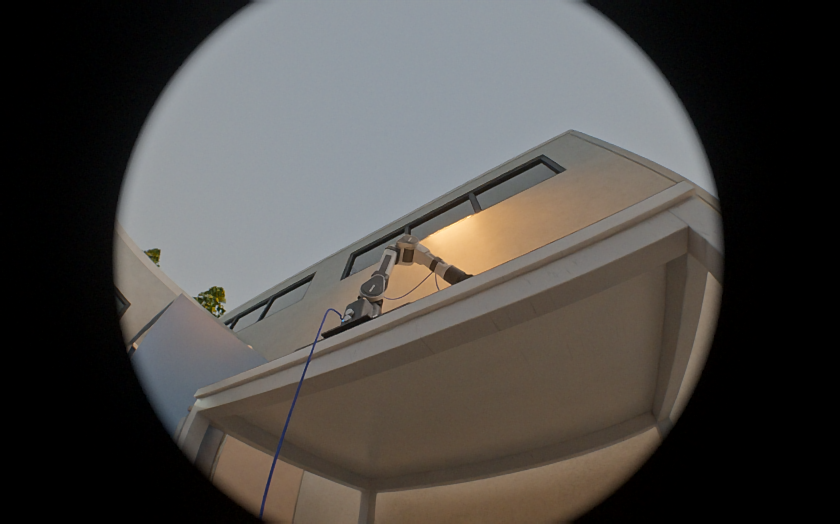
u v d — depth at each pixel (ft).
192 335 5.315
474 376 1.854
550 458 2.614
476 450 2.729
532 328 1.562
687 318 1.313
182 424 3.175
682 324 1.341
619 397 2.130
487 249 6.813
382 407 2.128
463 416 2.222
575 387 1.981
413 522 3.114
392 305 7.148
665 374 1.771
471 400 2.055
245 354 6.299
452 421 2.279
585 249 1.215
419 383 1.906
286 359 1.835
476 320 1.286
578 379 1.912
